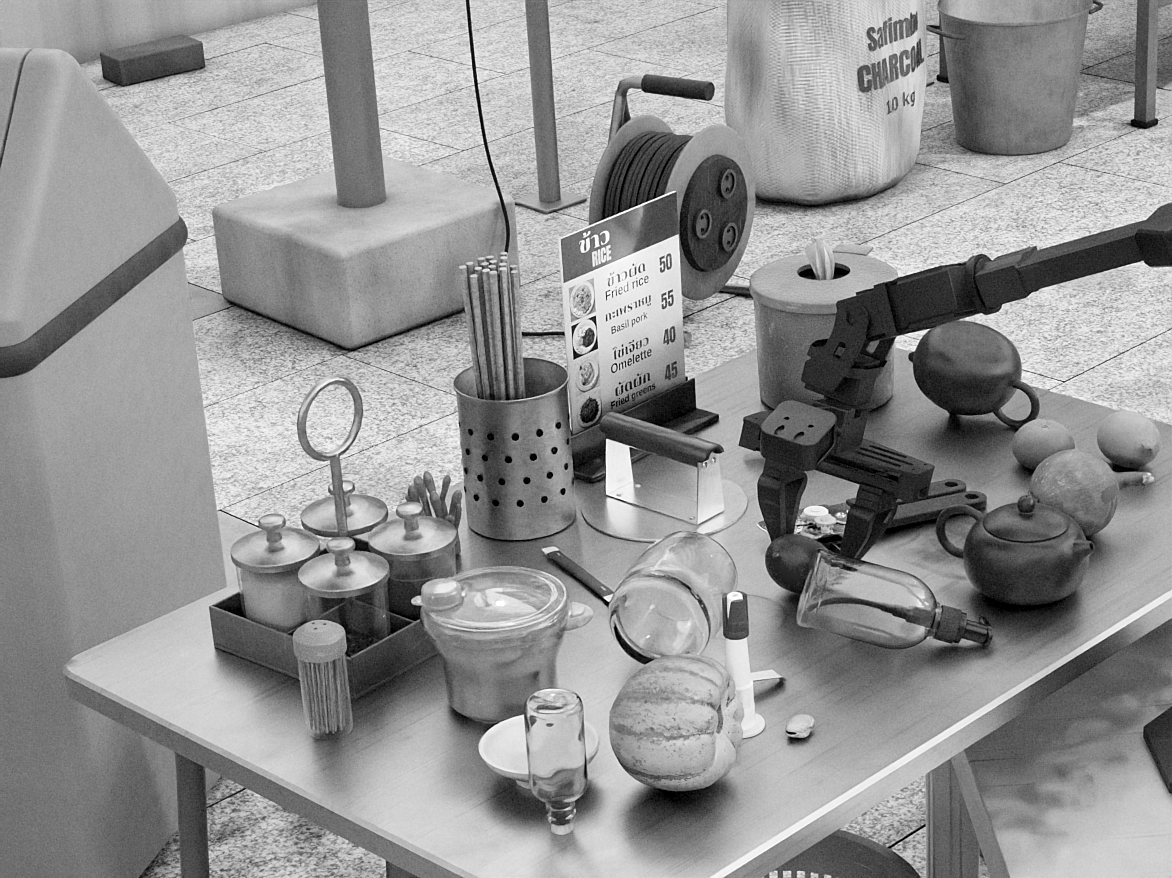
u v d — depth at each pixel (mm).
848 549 2125
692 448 2257
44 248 2488
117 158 2611
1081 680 2202
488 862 1829
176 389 2773
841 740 1948
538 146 4619
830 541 2233
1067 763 2087
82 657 2130
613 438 2313
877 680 2024
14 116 2496
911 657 2054
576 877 1806
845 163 4530
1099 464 2190
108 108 2589
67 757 2639
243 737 2001
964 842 2336
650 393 2444
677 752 1848
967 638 2057
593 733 1923
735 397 2525
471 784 1922
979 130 4760
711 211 4042
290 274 4143
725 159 4046
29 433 2497
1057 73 4695
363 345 4110
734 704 1896
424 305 4160
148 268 2677
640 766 1861
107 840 2701
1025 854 1975
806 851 2383
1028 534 2090
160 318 2726
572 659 2081
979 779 2073
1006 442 2399
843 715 1980
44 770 2652
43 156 2486
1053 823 2011
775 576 2130
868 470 2130
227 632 2113
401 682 2063
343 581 2032
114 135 2602
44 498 2529
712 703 1854
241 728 2013
